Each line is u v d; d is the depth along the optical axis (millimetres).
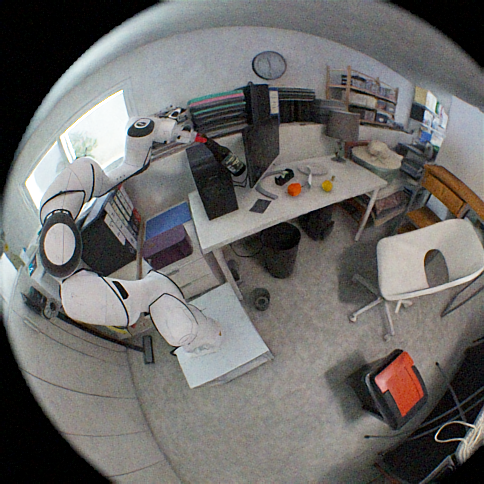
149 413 706
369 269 1481
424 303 1204
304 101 1032
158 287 386
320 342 1128
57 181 108
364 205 1515
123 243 633
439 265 1439
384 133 1458
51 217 98
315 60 842
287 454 605
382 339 1082
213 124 838
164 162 838
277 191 1000
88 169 175
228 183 753
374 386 558
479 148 549
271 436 709
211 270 888
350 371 971
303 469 501
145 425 595
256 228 821
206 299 781
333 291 1373
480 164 634
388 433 583
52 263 100
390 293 791
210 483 350
